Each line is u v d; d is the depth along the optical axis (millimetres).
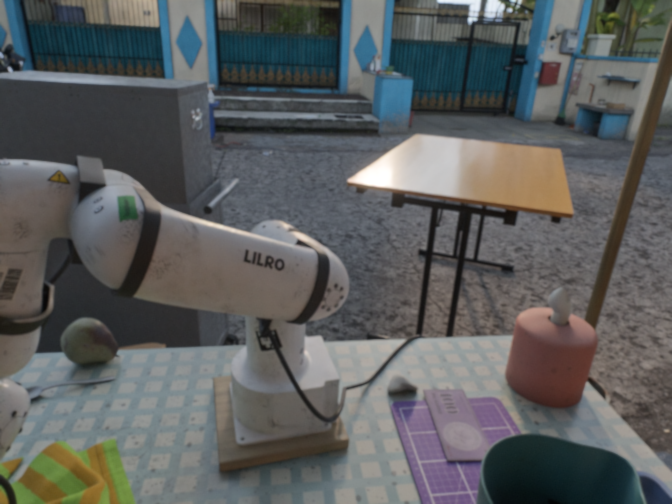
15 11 7288
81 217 398
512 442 436
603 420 729
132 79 1519
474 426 696
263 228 584
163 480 598
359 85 8355
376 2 7882
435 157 2321
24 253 420
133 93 1360
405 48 8619
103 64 7901
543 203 1695
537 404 754
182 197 1469
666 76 1220
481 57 8849
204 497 578
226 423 666
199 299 420
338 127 6982
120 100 1371
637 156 1303
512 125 8433
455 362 845
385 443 667
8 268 414
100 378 761
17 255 416
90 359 777
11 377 762
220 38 7964
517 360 766
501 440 428
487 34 12020
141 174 1451
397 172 2018
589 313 1498
